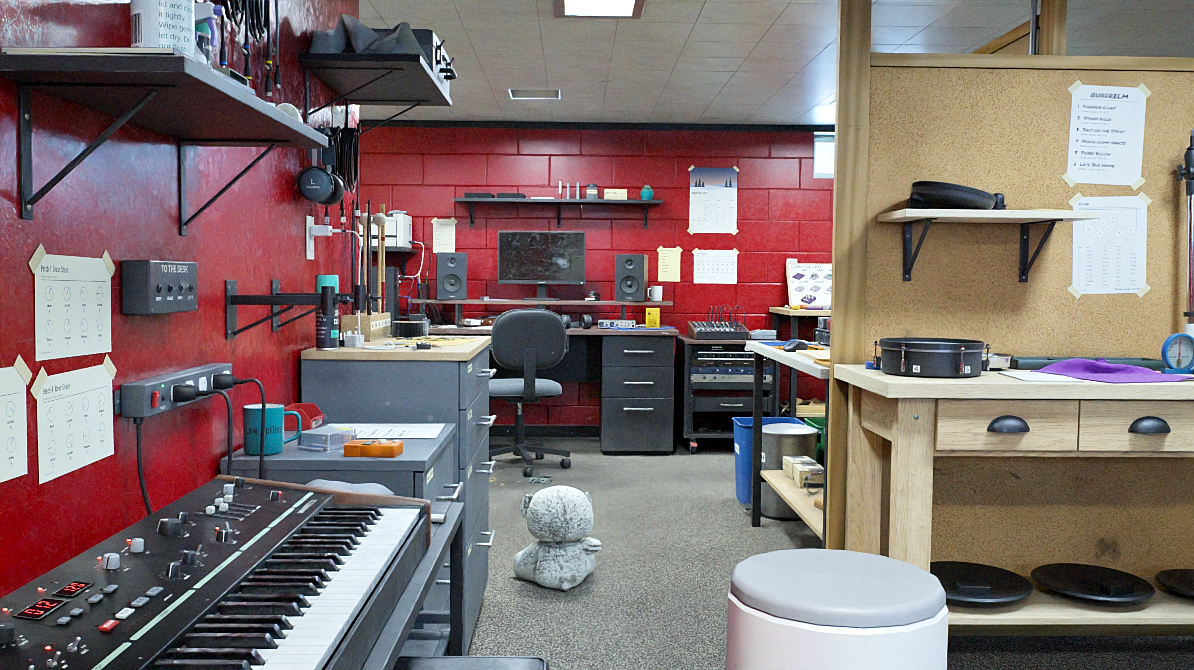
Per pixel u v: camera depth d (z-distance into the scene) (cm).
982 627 296.7
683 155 654.1
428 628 208.4
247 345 217.7
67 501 140.4
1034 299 292.5
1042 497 295.7
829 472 294.4
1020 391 241.3
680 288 658.8
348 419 257.4
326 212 278.4
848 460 288.9
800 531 418.9
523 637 292.7
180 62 119.5
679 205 655.8
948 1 361.0
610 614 313.4
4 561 124.8
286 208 246.4
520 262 626.5
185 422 183.1
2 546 124.3
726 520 436.9
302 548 130.7
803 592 16.8
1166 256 292.6
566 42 430.5
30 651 88.2
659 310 611.3
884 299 291.6
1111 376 257.4
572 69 486.2
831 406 292.8
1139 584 269.2
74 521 142.4
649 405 590.0
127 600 103.1
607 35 417.2
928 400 245.0
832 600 16.4
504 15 386.8
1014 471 295.1
